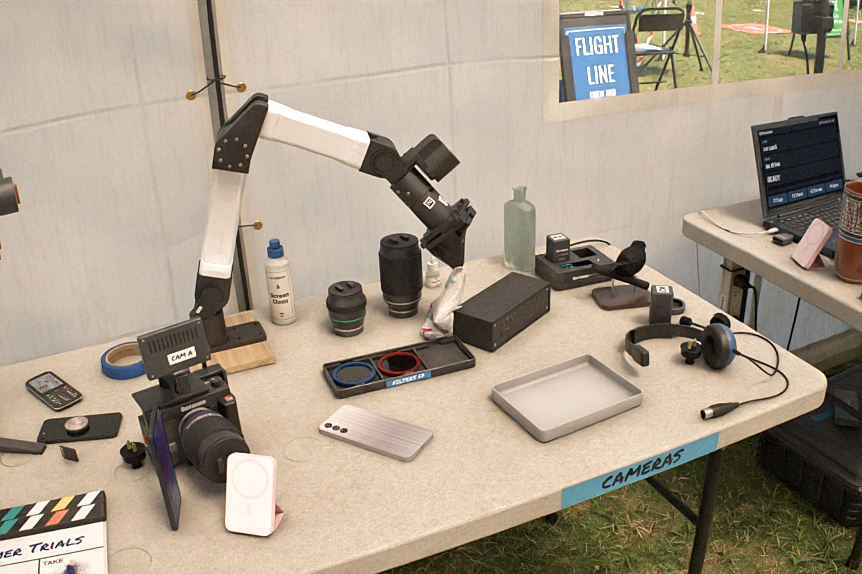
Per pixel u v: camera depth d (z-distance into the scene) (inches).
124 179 61.41
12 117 55.93
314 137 53.97
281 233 68.61
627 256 62.80
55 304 62.67
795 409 52.06
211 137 62.98
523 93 72.93
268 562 40.51
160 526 42.98
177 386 43.59
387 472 46.94
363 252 72.51
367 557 41.17
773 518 82.56
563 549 80.77
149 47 58.42
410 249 61.23
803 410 52.53
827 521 81.33
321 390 54.98
